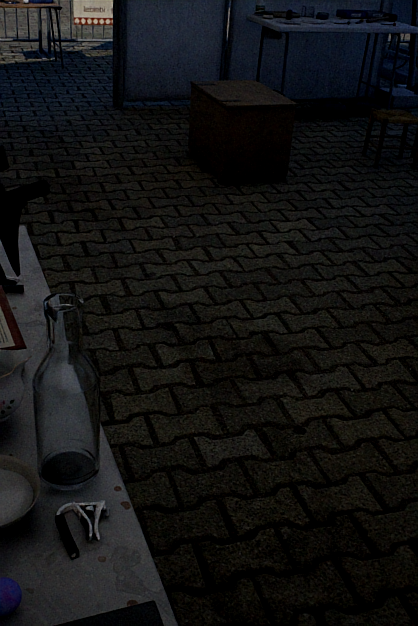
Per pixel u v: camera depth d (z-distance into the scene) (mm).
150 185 4325
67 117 5533
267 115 4279
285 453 2267
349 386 2611
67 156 4707
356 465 2239
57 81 6579
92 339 2780
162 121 5603
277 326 2955
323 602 1786
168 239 3650
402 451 2311
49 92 6193
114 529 824
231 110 4186
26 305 1257
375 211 4178
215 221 3897
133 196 4148
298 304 3135
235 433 2341
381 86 7277
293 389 2573
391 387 2622
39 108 5713
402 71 7513
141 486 2100
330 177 4666
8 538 803
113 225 3762
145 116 5701
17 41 7479
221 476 2158
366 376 2674
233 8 5803
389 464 2256
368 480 2186
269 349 2796
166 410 2421
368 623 1740
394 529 2014
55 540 804
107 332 2832
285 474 2183
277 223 3926
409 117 4881
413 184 4647
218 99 4273
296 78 6352
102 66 7291
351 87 6555
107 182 4334
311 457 2262
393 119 4760
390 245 3764
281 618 1738
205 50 5950
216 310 3040
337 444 2323
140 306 3030
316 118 5981
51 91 6230
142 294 3127
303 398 2533
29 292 1299
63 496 864
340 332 2944
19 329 1187
